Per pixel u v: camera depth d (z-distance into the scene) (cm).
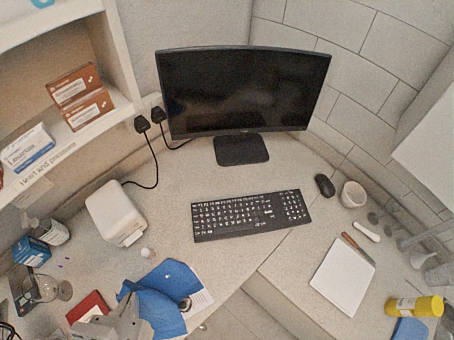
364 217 63.6
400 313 37.8
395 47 34.5
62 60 30.3
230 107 59.3
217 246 57.3
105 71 36.3
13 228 41.8
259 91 55.9
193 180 69.9
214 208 61.5
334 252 55.5
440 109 21.6
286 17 51.9
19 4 10.9
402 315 37.2
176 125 61.2
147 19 38.6
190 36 51.5
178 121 60.1
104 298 45.7
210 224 58.5
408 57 33.3
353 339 40.5
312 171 74.5
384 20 32.0
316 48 52.8
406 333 38.0
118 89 36.1
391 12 29.4
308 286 50.7
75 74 24.4
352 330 42.2
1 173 22.5
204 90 52.9
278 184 70.4
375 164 61.5
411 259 52.7
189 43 53.3
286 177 72.3
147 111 55.8
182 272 51.8
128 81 29.2
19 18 11.3
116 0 29.8
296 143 82.8
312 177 72.9
